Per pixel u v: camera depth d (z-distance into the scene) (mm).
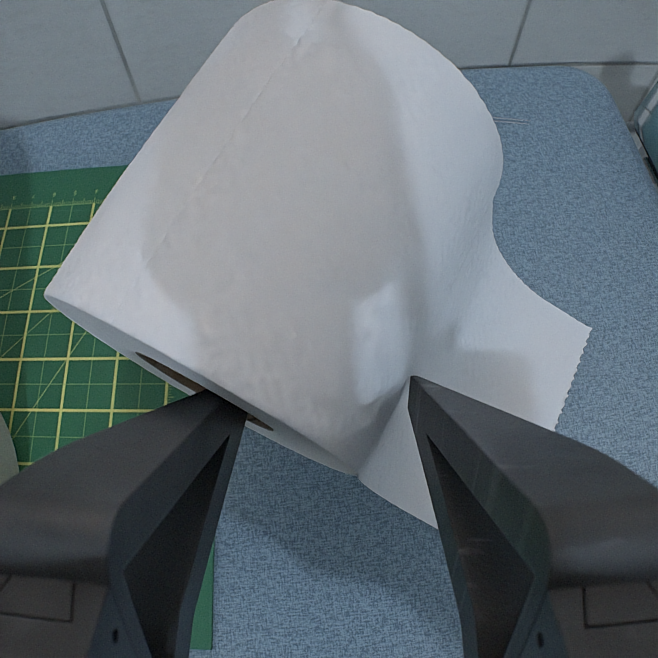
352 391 113
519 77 332
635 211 294
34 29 355
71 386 263
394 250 116
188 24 374
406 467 169
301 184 109
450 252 130
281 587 230
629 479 76
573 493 74
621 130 316
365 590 229
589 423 252
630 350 264
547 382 187
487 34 409
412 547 235
